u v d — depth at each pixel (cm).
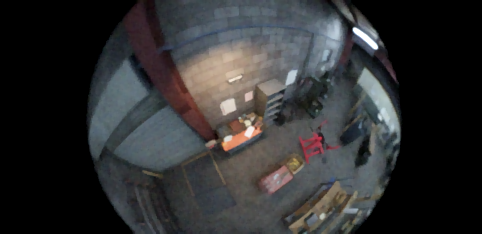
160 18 48.8
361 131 197.3
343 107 414.0
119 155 115.7
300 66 275.5
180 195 251.4
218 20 97.5
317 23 147.7
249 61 185.6
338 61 413.0
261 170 303.5
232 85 213.2
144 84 69.5
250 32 135.2
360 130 201.9
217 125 293.0
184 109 133.8
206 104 214.6
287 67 252.0
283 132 369.9
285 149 334.4
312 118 392.4
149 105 129.5
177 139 229.5
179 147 254.7
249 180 288.3
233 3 80.3
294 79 316.2
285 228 174.9
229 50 148.3
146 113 133.0
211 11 80.6
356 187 171.0
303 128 371.3
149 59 54.9
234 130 291.3
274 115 353.3
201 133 210.0
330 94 470.7
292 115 362.5
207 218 211.2
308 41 199.4
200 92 183.9
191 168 305.1
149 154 199.3
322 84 294.7
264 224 196.8
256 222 204.0
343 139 303.2
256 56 182.9
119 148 111.4
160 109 149.2
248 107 305.5
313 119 389.3
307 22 142.4
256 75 224.4
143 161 196.9
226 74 184.5
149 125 153.0
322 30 173.7
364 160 180.5
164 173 292.8
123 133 108.8
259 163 316.7
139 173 203.3
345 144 295.0
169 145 225.4
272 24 133.3
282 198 244.1
